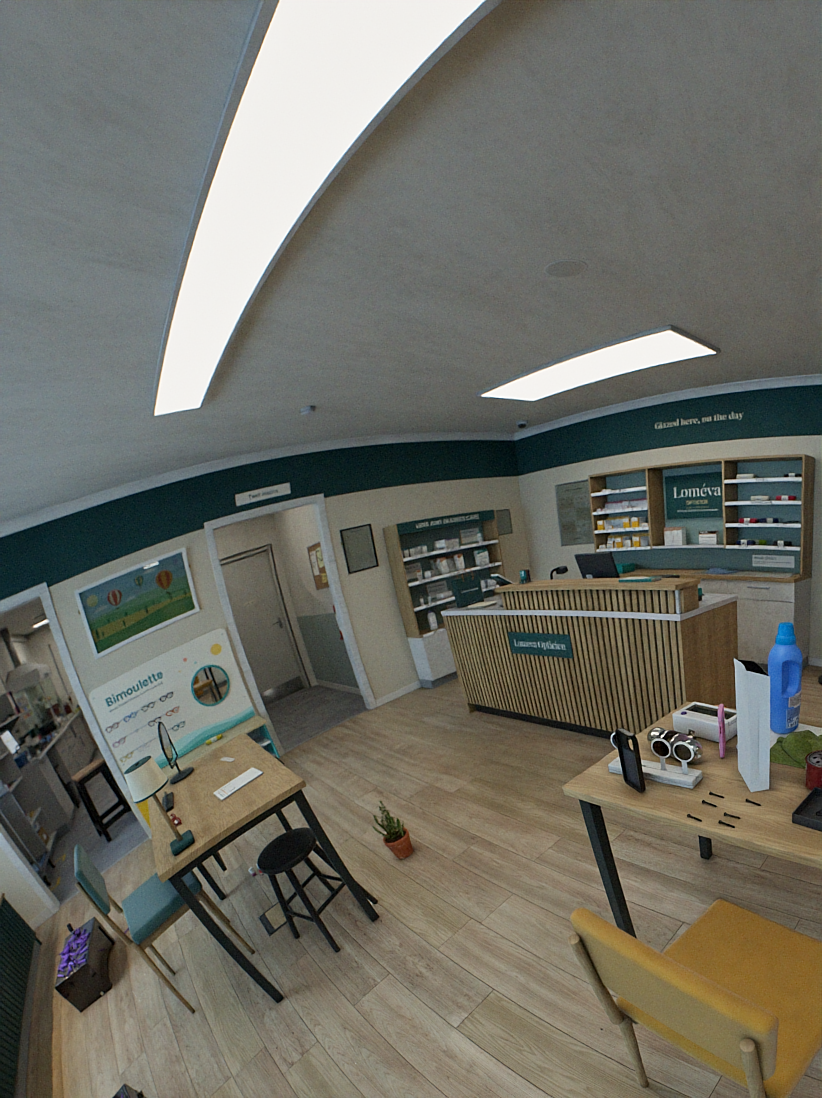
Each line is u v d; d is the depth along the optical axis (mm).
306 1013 1190
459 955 1540
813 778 1162
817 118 380
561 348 2021
